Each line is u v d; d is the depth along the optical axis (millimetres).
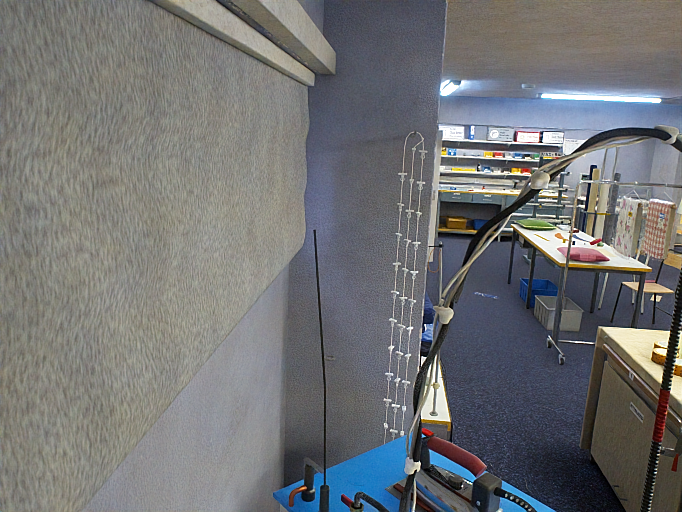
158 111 573
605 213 8213
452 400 4033
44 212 407
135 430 573
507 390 4234
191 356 723
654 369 2617
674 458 2211
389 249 1690
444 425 2134
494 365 4690
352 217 1681
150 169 584
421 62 1569
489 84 5152
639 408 2682
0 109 345
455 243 9992
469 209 10920
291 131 1322
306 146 1649
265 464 1559
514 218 10188
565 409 3972
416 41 1558
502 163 10676
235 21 781
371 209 1670
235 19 780
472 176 10782
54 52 400
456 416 3806
